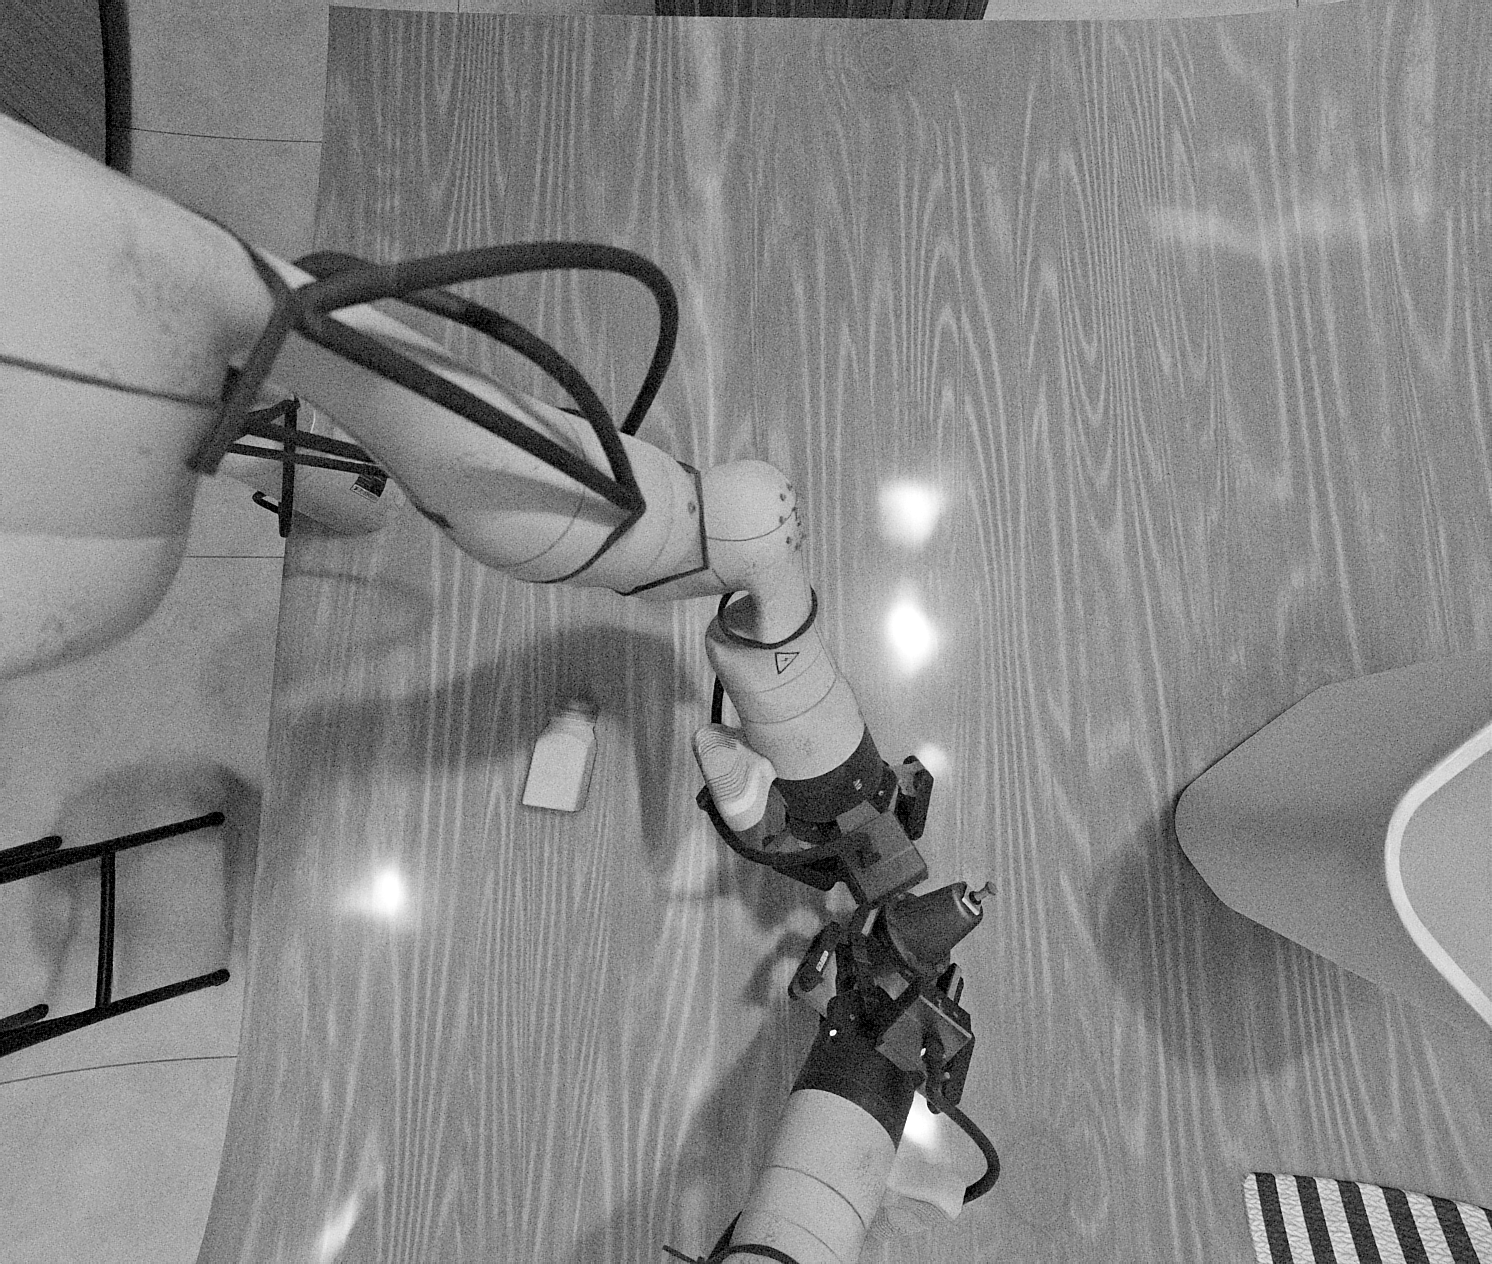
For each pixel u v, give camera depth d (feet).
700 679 2.527
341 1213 2.277
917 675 2.541
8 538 0.499
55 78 5.134
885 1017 1.767
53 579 0.524
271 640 5.156
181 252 0.539
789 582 1.432
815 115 2.846
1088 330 2.736
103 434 0.520
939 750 2.505
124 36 5.791
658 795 2.468
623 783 2.472
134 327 0.517
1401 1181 2.344
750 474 1.364
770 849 1.895
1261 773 2.139
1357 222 2.816
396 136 2.805
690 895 2.424
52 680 5.094
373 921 2.398
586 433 1.025
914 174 2.816
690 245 2.760
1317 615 2.594
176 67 5.772
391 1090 2.327
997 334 2.728
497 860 2.431
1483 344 2.750
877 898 1.603
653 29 2.889
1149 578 2.604
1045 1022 2.386
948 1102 1.569
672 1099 2.336
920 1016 1.703
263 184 5.655
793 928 2.415
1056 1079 2.362
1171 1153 2.337
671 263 2.748
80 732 5.047
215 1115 4.722
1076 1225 2.303
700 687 2.523
